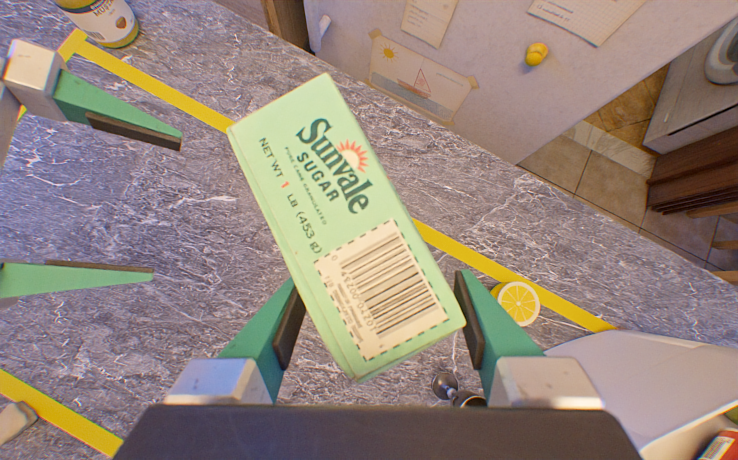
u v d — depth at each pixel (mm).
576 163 1377
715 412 228
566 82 465
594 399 56
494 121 616
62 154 419
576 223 460
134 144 429
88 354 382
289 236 91
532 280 441
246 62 462
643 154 1411
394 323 86
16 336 380
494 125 627
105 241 405
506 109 572
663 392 267
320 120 93
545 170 1360
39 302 388
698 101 1216
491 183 460
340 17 558
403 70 603
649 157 1411
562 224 458
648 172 1398
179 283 404
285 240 92
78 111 112
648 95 1465
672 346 329
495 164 466
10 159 413
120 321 391
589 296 444
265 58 465
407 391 404
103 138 427
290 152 93
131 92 441
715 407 233
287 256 92
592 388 58
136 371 383
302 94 95
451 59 527
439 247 438
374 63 625
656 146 1372
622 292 448
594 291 445
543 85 489
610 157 1395
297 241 91
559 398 57
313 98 94
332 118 93
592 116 1423
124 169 423
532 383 60
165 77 448
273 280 414
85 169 419
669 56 371
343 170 90
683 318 449
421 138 464
